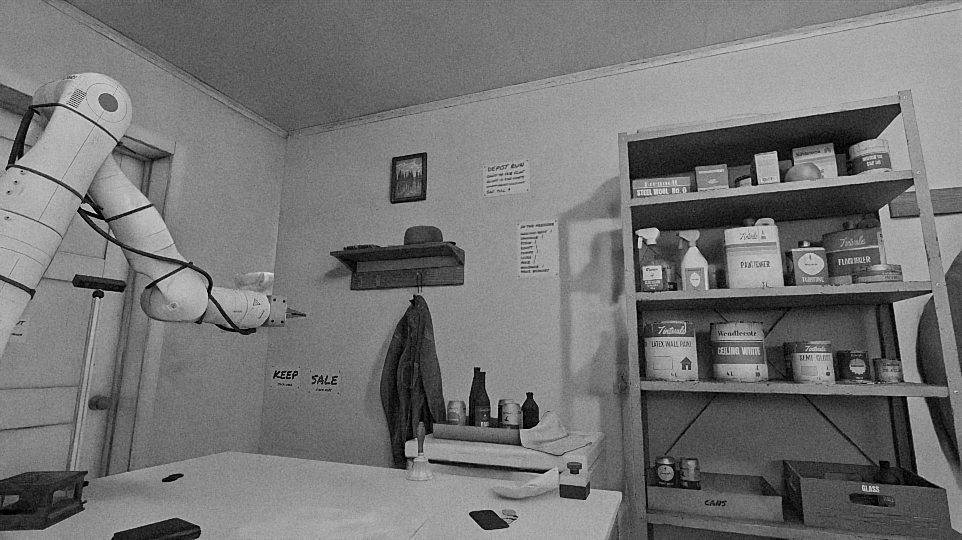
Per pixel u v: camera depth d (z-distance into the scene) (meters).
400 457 2.146
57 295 1.862
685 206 1.647
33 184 0.584
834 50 1.870
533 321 2.115
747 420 1.755
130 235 0.722
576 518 1.055
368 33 1.966
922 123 1.721
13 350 1.723
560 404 2.008
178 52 2.091
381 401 2.316
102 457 1.960
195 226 2.268
